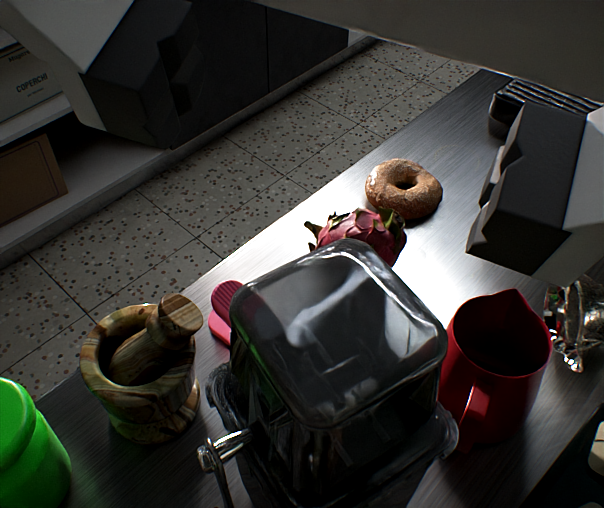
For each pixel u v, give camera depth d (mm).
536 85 791
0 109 1566
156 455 501
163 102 93
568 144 78
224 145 2195
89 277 1783
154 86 87
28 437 408
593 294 528
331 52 2352
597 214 69
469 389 457
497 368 553
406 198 669
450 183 724
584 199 72
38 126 1609
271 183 2057
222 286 551
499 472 490
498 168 89
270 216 1950
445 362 472
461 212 690
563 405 529
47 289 1753
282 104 2365
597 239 71
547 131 79
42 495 446
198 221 1936
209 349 569
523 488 481
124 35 87
